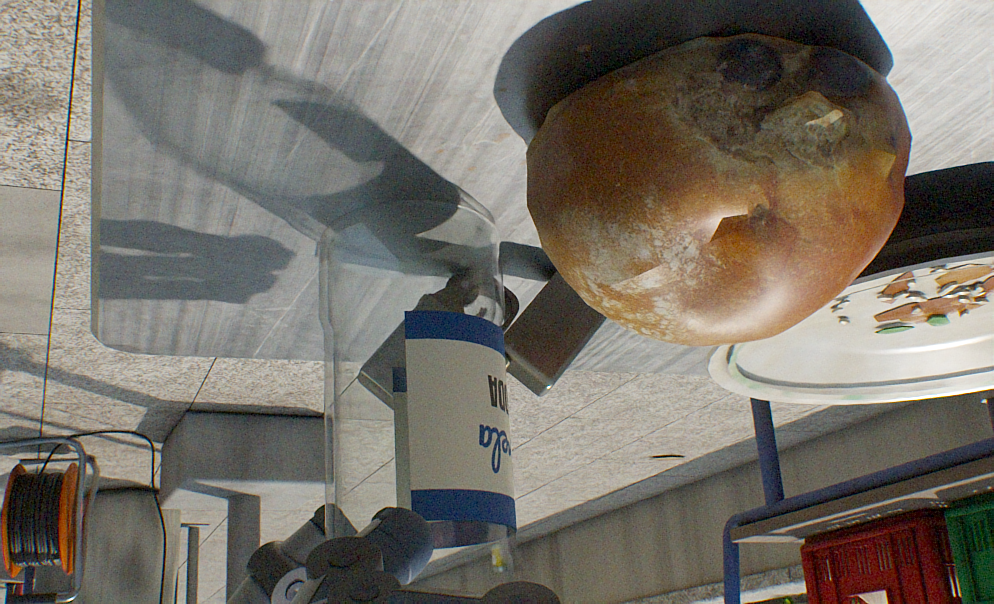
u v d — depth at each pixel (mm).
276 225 365
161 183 333
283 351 488
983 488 1569
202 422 2509
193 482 2466
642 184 268
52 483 2663
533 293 439
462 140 319
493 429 336
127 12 254
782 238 270
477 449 328
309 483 2566
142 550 3181
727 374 478
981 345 502
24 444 2649
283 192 343
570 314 409
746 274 278
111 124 300
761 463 1903
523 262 408
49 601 2642
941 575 1671
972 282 433
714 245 276
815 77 273
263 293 422
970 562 1612
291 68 279
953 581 1686
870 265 395
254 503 2631
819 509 1747
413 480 318
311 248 385
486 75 288
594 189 274
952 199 379
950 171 358
